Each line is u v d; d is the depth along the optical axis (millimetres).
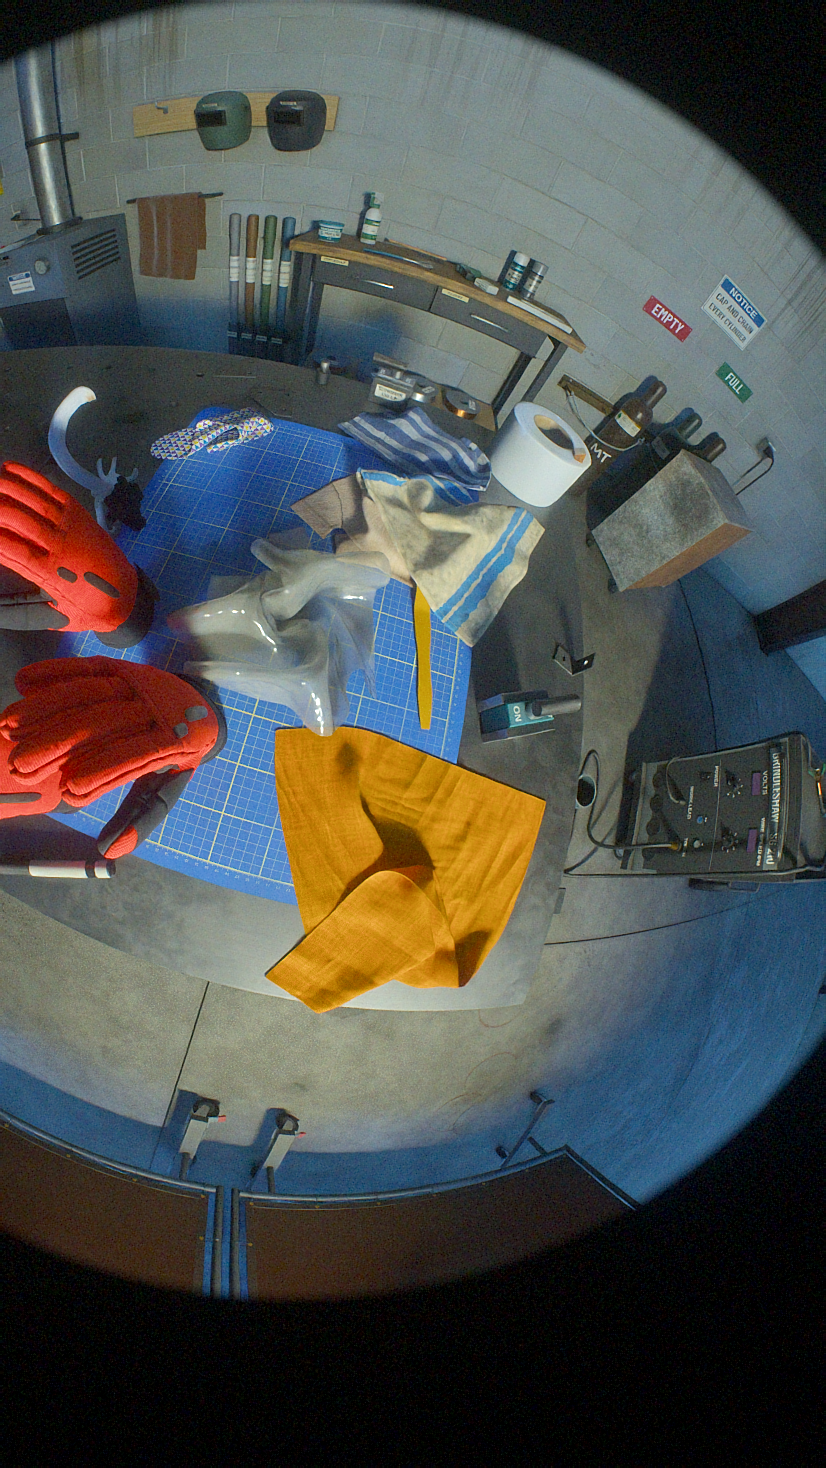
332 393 548
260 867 310
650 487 1206
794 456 741
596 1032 808
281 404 518
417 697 379
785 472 862
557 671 417
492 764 368
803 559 1140
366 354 1672
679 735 1371
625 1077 642
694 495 980
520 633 428
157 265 1217
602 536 1587
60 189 651
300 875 310
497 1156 520
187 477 447
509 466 486
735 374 714
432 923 296
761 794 538
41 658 354
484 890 319
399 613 412
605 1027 814
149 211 923
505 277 962
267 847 318
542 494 487
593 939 1002
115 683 193
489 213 753
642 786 1087
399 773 352
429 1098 729
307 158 700
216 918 292
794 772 436
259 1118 670
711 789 755
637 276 672
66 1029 729
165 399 508
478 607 422
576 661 421
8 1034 656
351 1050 826
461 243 940
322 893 306
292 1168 545
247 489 449
